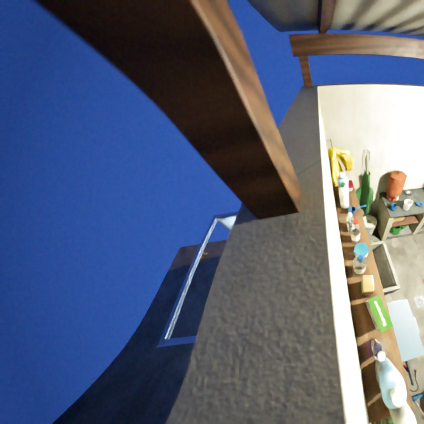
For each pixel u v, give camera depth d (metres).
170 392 1.393
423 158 1.884
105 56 0.064
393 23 0.716
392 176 1.828
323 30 0.700
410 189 2.357
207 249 2.616
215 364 0.105
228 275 0.154
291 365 0.109
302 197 0.231
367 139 1.541
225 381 0.099
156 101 0.077
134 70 0.067
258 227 0.195
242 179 0.145
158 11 0.057
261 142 0.120
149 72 0.068
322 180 0.258
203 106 0.087
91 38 0.061
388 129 1.483
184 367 1.534
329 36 0.789
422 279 2.283
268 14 0.560
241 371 0.104
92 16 0.057
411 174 2.097
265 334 0.122
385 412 0.530
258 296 0.141
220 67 0.073
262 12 0.538
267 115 0.131
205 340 0.115
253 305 0.136
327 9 0.416
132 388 1.415
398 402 0.381
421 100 1.275
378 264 1.709
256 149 0.124
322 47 0.832
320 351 0.115
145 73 0.068
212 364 0.105
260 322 0.127
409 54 0.925
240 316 0.129
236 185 0.150
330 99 1.165
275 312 0.133
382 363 0.572
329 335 0.122
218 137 0.107
